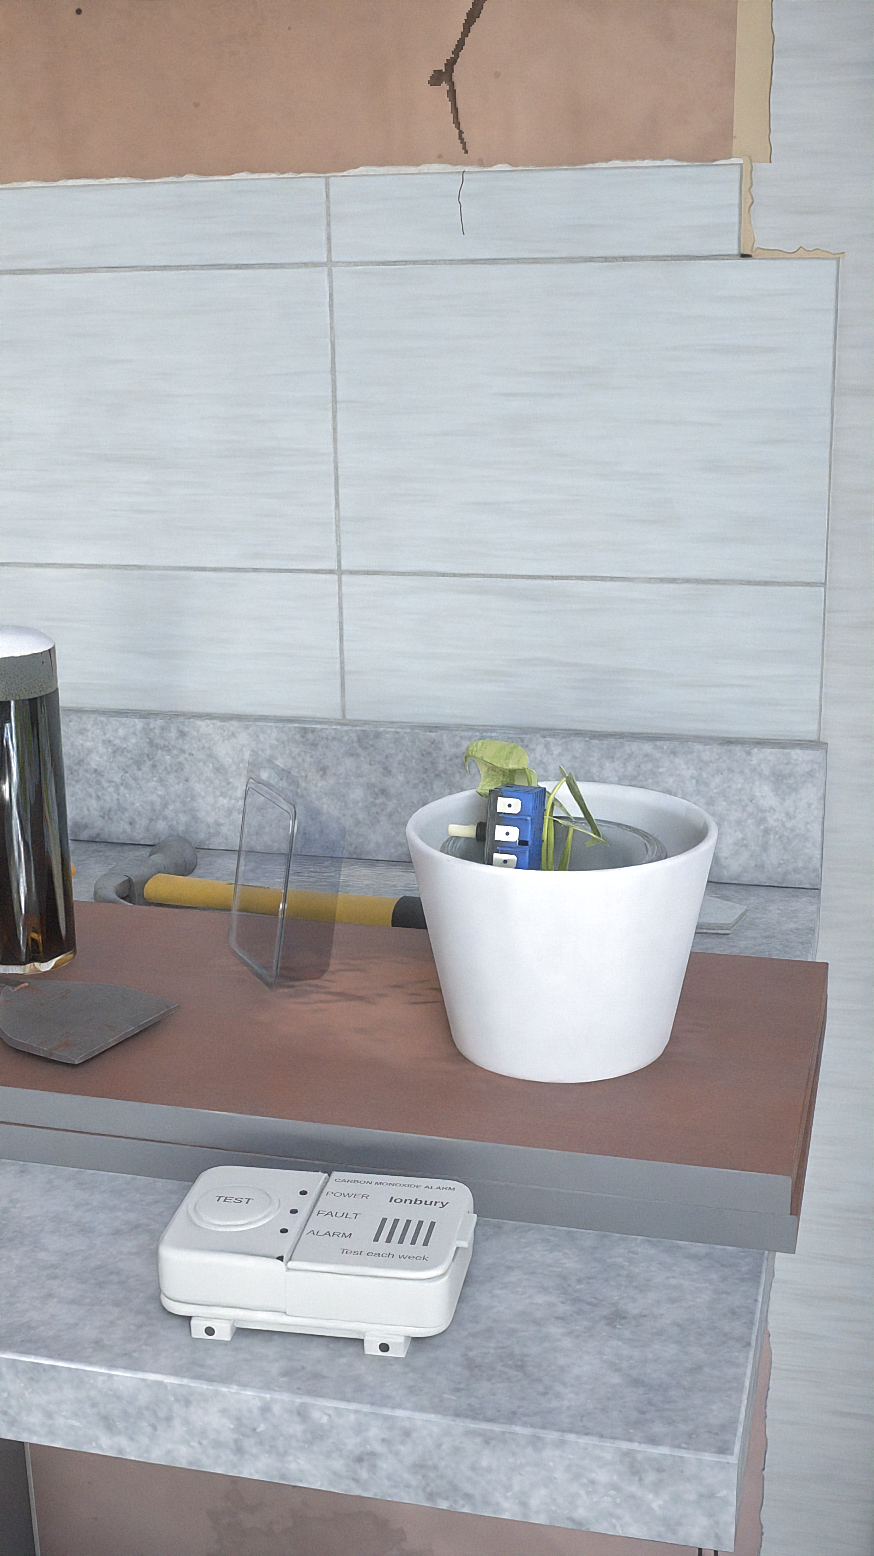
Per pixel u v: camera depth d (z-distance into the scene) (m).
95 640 1.247
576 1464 0.619
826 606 1.122
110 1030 0.842
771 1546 1.320
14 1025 0.845
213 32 1.122
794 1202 0.733
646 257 1.086
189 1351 0.669
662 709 1.159
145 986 0.923
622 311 1.097
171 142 1.148
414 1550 1.405
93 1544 1.487
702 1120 0.767
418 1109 0.782
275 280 1.146
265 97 1.125
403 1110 0.781
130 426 1.198
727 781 1.149
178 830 1.258
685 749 1.150
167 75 1.137
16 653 0.894
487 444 1.141
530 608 1.163
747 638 1.133
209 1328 0.674
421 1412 0.631
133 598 1.231
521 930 0.770
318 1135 0.772
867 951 1.177
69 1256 0.736
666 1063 0.823
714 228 1.070
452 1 1.081
